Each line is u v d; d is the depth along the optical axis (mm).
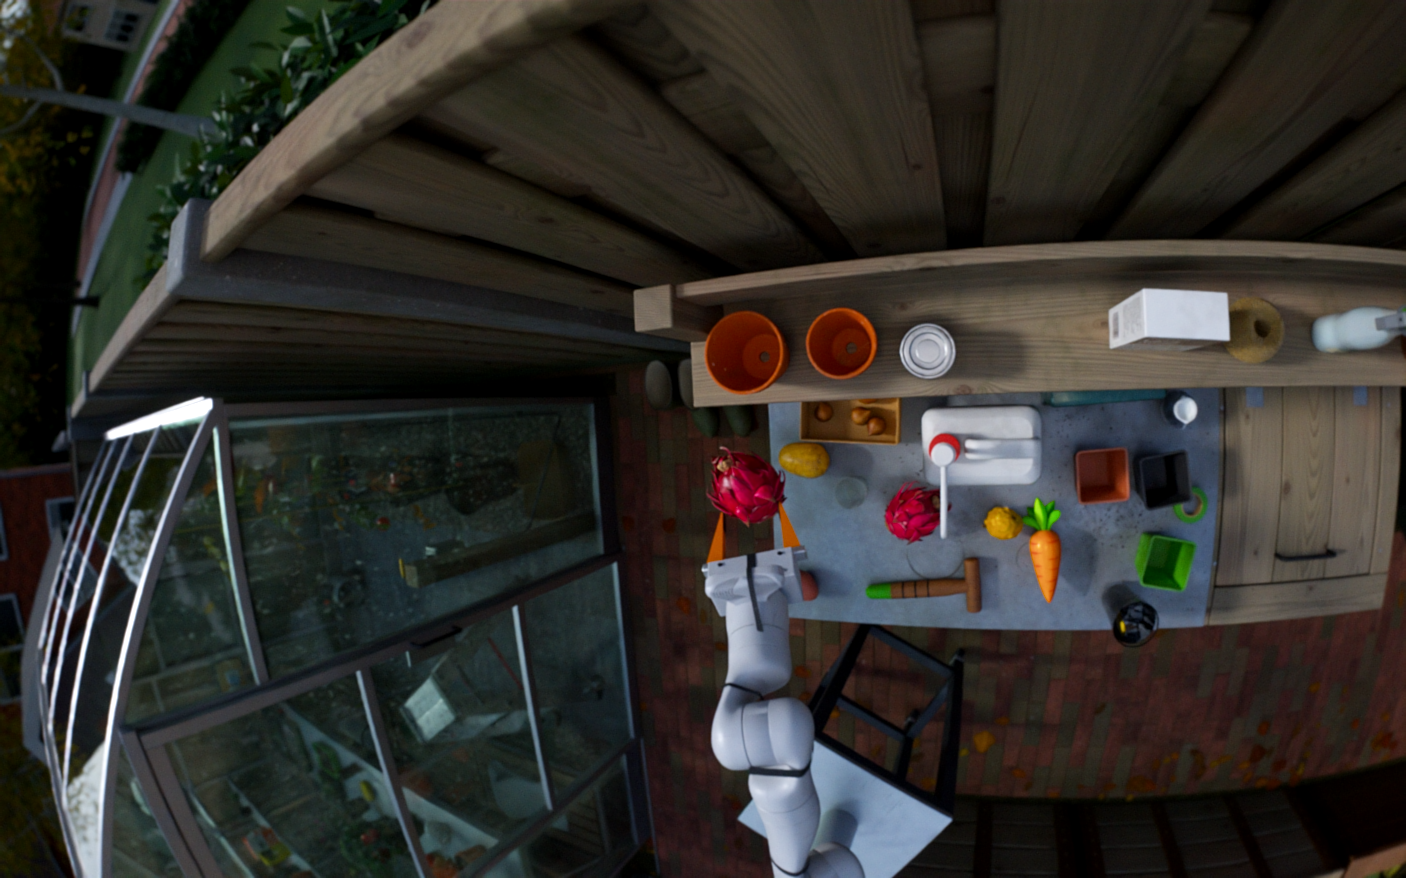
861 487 1095
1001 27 244
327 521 3495
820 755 1126
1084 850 1396
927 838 1026
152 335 738
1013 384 655
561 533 2179
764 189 593
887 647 1974
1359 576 634
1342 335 393
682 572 2324
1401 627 1023
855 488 1101
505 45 251
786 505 1165
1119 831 1431
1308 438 696
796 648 2129
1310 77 186
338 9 1333
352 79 302
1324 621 1220
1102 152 383
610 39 306
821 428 1120
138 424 1451
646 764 2502
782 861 545
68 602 2675
